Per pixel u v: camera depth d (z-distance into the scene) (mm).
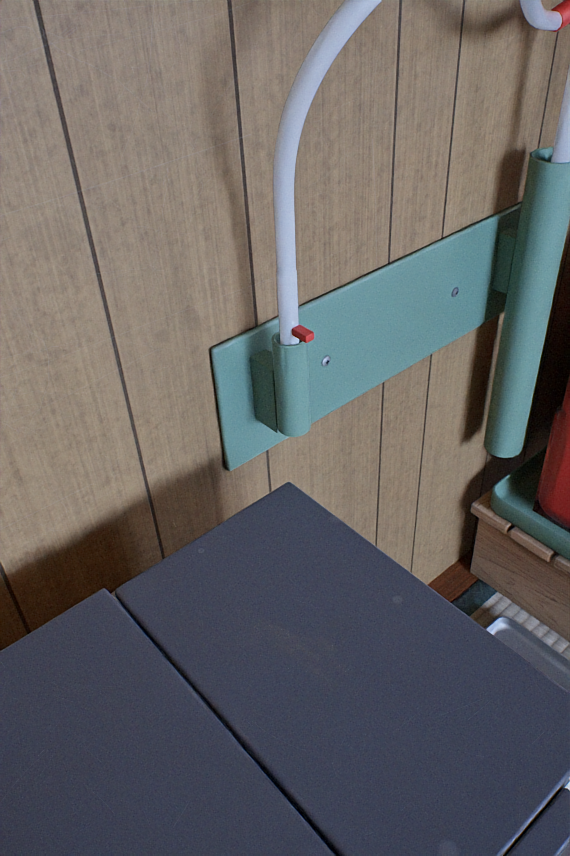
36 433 467
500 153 658
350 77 503
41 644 424
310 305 574
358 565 459
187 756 367
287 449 651
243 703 389
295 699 389
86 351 464
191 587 451
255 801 348
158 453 547
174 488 577
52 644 423
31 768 366
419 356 711
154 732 378
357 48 496
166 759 367
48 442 476
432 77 556
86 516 528
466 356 786
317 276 573
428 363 741
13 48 356
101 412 494
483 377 834
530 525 866
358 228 579
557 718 374
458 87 581
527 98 647
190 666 408
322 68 364
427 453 829
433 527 931
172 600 444
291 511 498
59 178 400
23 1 349
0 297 409
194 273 492
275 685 396
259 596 443
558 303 873
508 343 740
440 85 566
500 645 409
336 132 518
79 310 447
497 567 965
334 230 562
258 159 483
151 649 417
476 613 963
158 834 339
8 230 395
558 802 342
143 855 332
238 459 601
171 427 544
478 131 623
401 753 363
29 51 361
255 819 342
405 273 635
